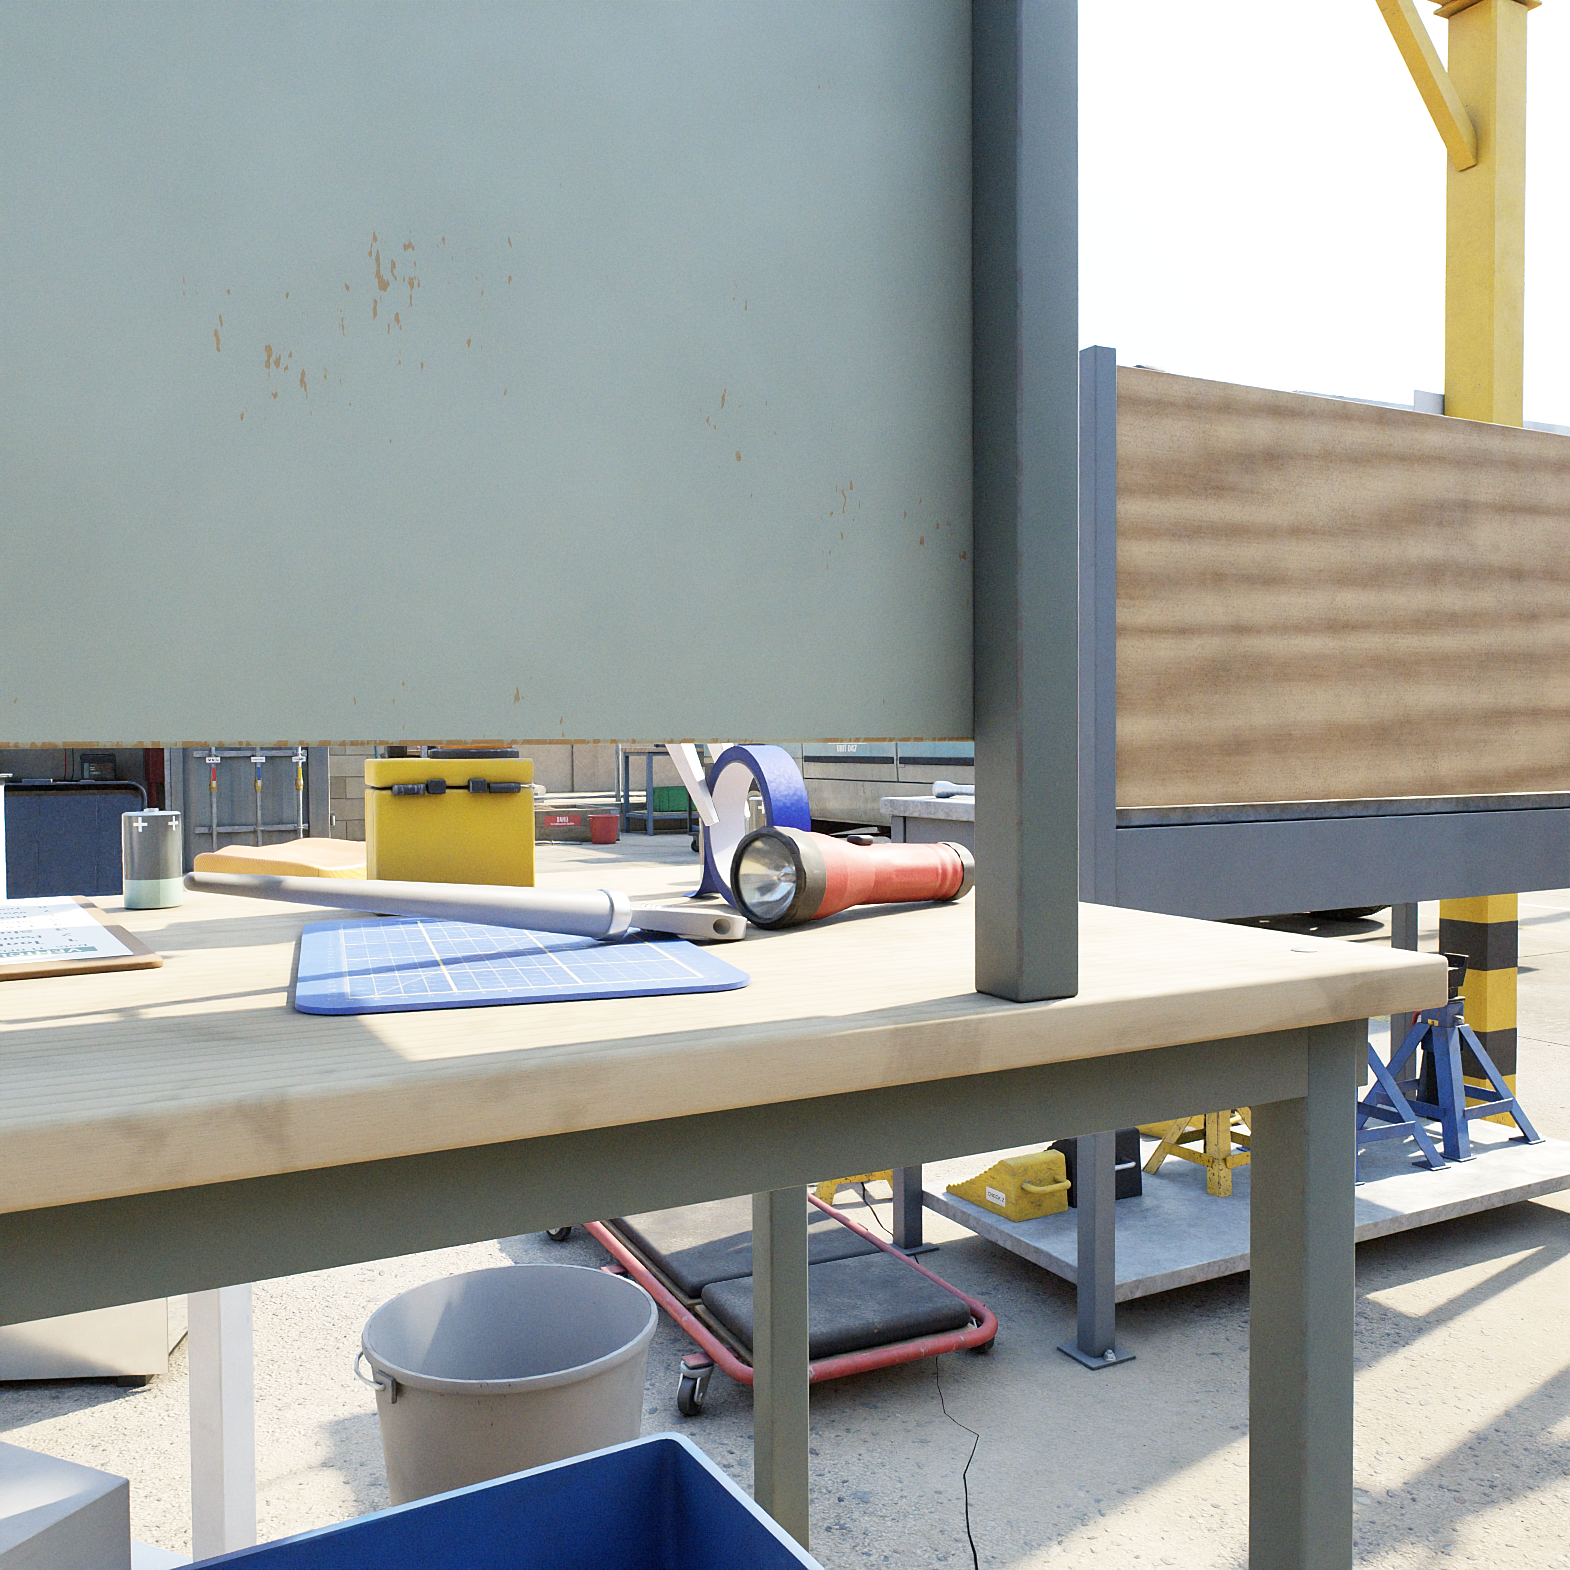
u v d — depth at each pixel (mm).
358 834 12952
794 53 513
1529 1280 2323
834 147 521
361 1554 883
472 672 462
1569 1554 1544
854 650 531
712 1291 2017
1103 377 1988
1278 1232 659
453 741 460
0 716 399
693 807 13859
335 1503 1664
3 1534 1157
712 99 498
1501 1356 2039
